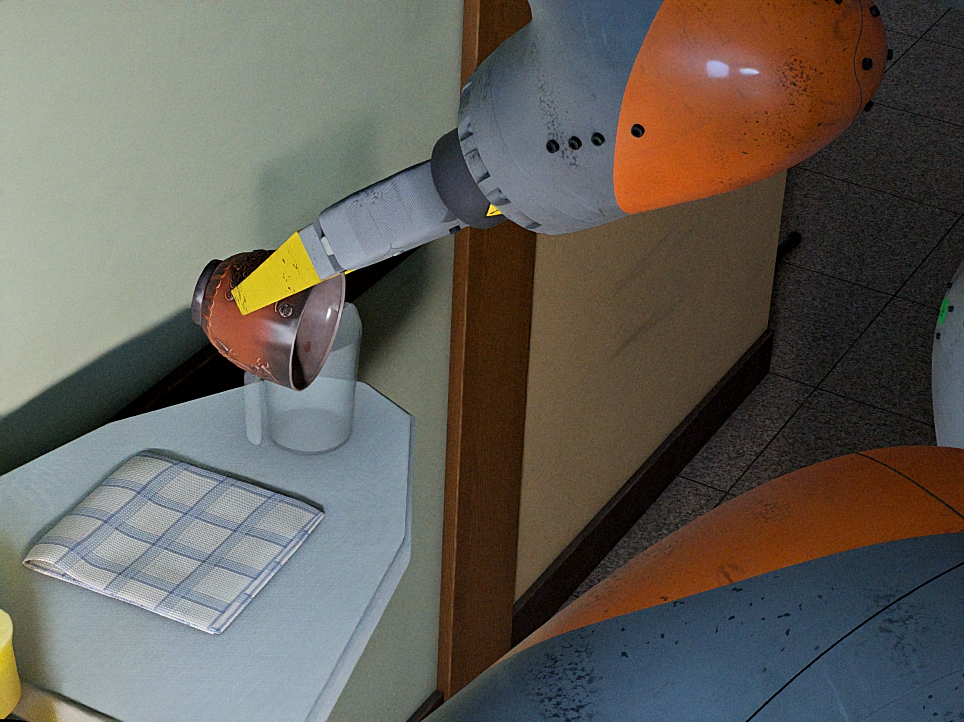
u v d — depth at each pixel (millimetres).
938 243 3779
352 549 1593
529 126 1091
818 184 3933
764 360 3390
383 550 1593
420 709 2662
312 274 1188
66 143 1733
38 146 1704
